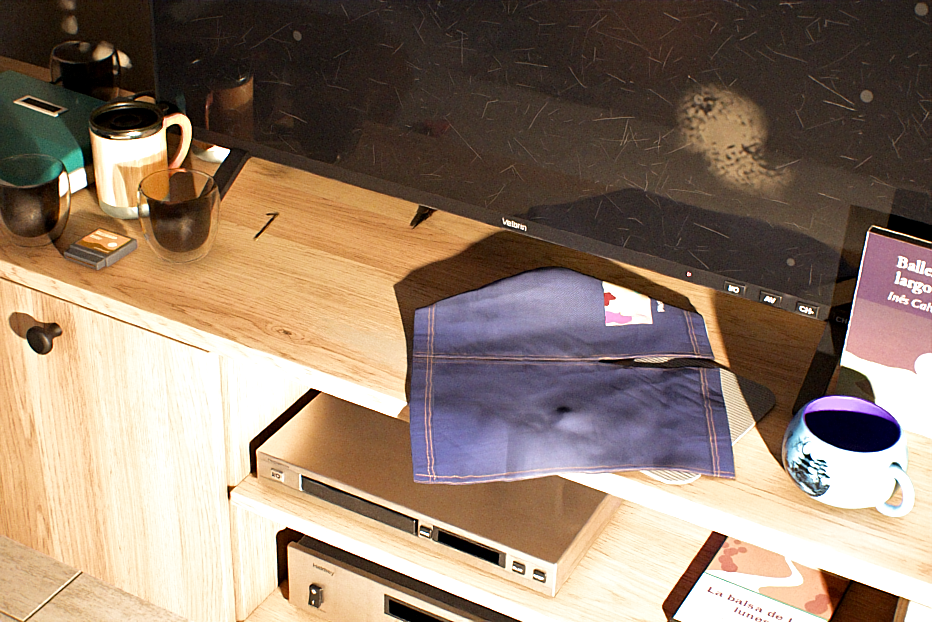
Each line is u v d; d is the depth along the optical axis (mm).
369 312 1522
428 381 1412
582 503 1511
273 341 1468
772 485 1301
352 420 1619
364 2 1526
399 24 1517
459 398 1389
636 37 1395
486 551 1466
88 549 1750
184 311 1509
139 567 1716
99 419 1624
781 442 1357
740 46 1348
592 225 1516
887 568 1211
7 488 1774
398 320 1511
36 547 1802
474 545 1470
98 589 1958
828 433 1340
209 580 1661
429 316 1494
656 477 1300
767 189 1401
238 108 1676
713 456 1323
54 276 1558
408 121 1569
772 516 1264
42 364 1628
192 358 1502
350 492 1524
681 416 1370
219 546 1624
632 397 1397
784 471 1319
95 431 1637
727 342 1501
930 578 1203
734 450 1343
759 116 1371
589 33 1417
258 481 1588
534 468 1317
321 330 1489
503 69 1482
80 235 1637
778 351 1491
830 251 1399
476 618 1573
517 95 1488
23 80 1864
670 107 1411
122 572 1737
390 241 1654
